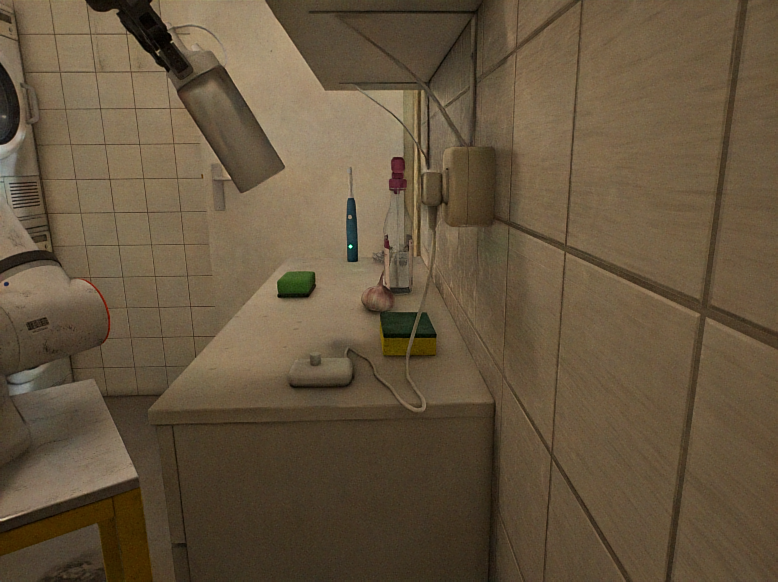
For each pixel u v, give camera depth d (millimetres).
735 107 182
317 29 699
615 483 280
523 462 458
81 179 2385
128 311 2534
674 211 220
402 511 593
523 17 434
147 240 2458
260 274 2343
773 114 165
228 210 2265
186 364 2606
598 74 292
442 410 561
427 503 592
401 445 574
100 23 2239
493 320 566
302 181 2269
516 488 483
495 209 547
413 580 615
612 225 278
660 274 232
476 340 665
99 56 2269
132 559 697
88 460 720
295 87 2179
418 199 1494
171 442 566
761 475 173
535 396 420
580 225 321
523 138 440
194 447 566
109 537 1039
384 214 2338
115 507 672
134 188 2402
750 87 175
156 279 2502
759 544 174
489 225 568
